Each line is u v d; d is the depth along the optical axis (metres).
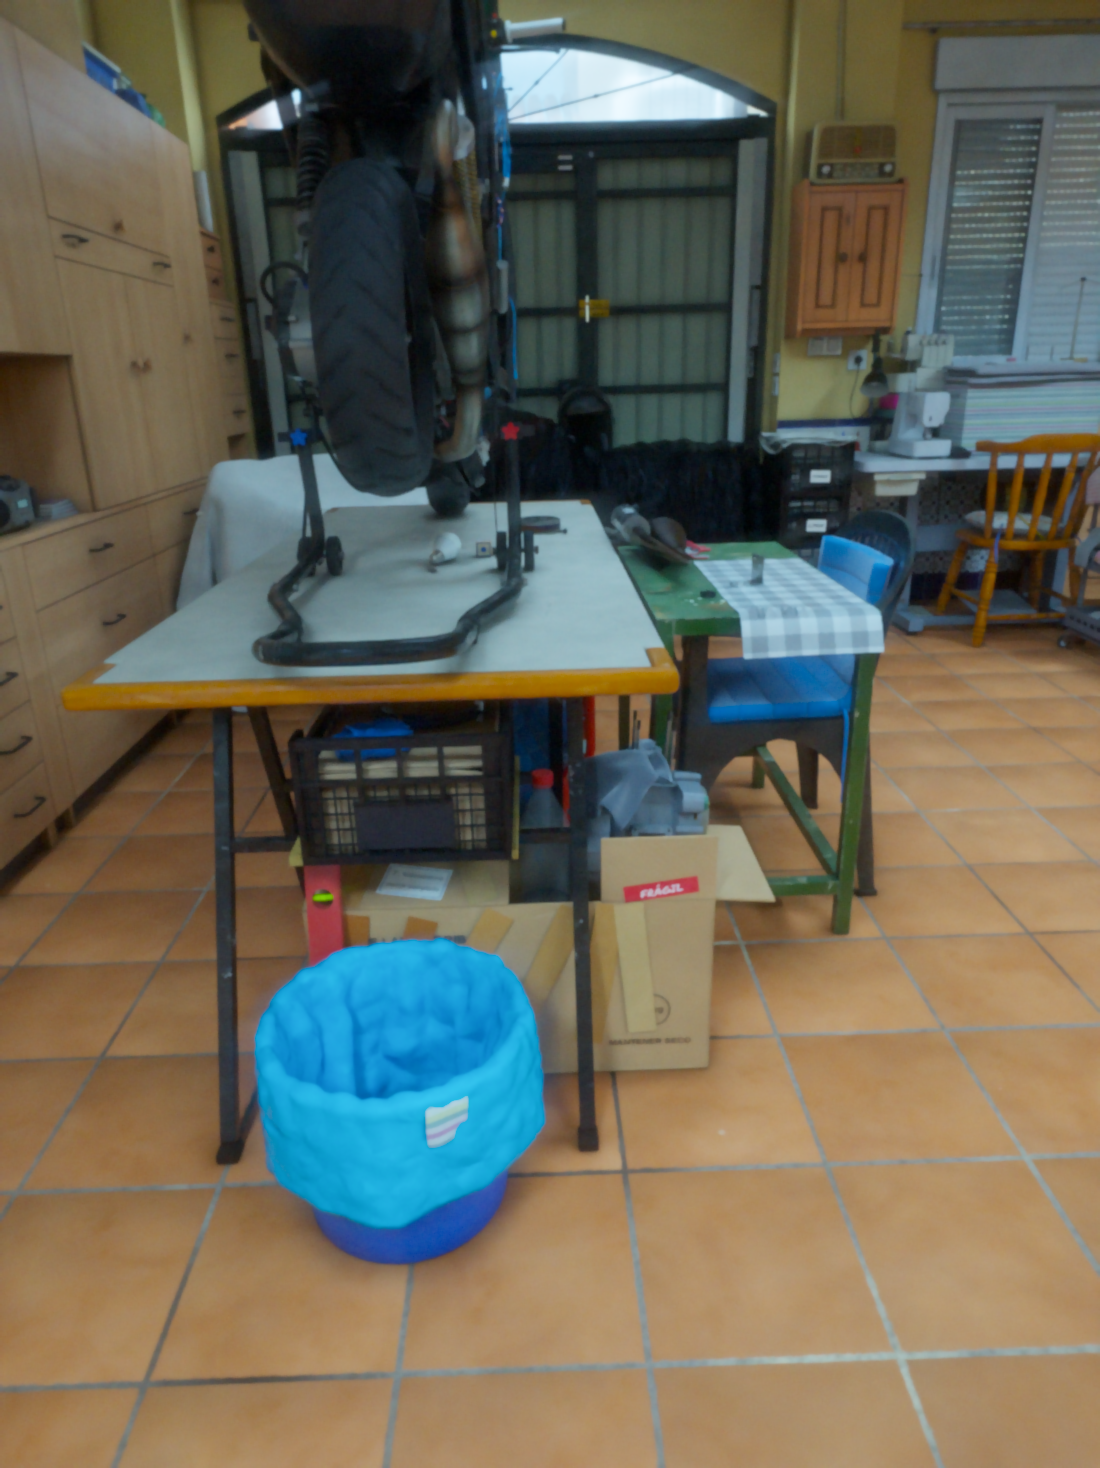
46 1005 1.884
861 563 2.194
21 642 2.367
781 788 2.456
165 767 3.045
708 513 4.195
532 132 4.210
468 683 1.272
